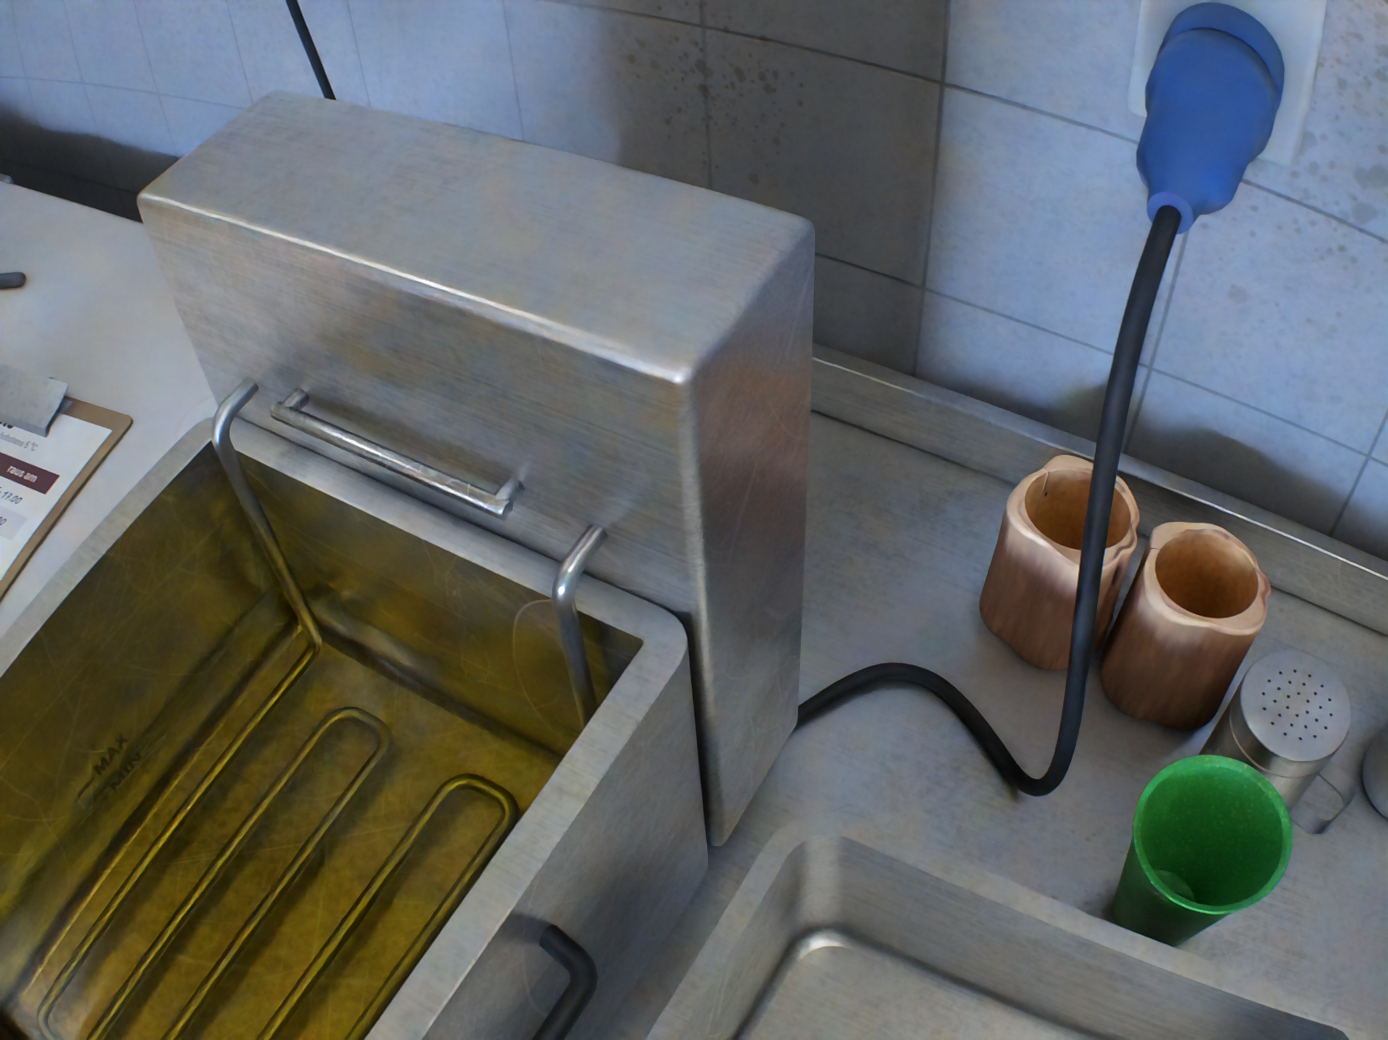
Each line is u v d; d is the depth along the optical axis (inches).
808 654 27.99
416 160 16.90
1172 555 25.46
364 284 15.58
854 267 30.03
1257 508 27.57
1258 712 22.06
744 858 24.81
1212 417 27.31
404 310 15.55
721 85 27.81
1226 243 23.71
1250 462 27.59
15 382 31.98
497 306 14.65
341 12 32.02
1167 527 25.06
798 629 22.49
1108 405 16.10
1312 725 21.74
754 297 14.62
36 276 36.71
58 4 38.30
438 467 18.16
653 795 18.31
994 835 24.79
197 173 17.32
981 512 30.44
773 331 15.52
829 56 25.66
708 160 29.83
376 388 17.41
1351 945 22.04
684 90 28.48
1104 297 26.61
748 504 17.19
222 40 35.51
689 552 16.30
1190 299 25.30
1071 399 29.40
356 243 15.66
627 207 15.78
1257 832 20.92
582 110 30.63
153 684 21.16
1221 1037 19.32
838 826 20.97
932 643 28.00
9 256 37.86
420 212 16.02
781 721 24.09
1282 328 24.38
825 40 25.39
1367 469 25.56
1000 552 26.47
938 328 30.06
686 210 15.67
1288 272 23.28
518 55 30.21
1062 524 27.72
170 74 38.31
